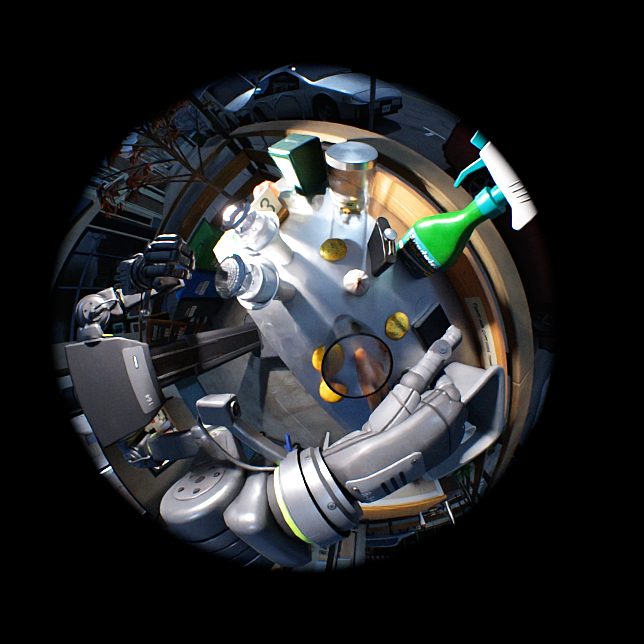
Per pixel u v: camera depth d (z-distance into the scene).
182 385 1.599
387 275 0.247
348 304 0.279
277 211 0.280
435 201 0.131
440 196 0.111
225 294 0.140
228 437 0.121
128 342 0.147
